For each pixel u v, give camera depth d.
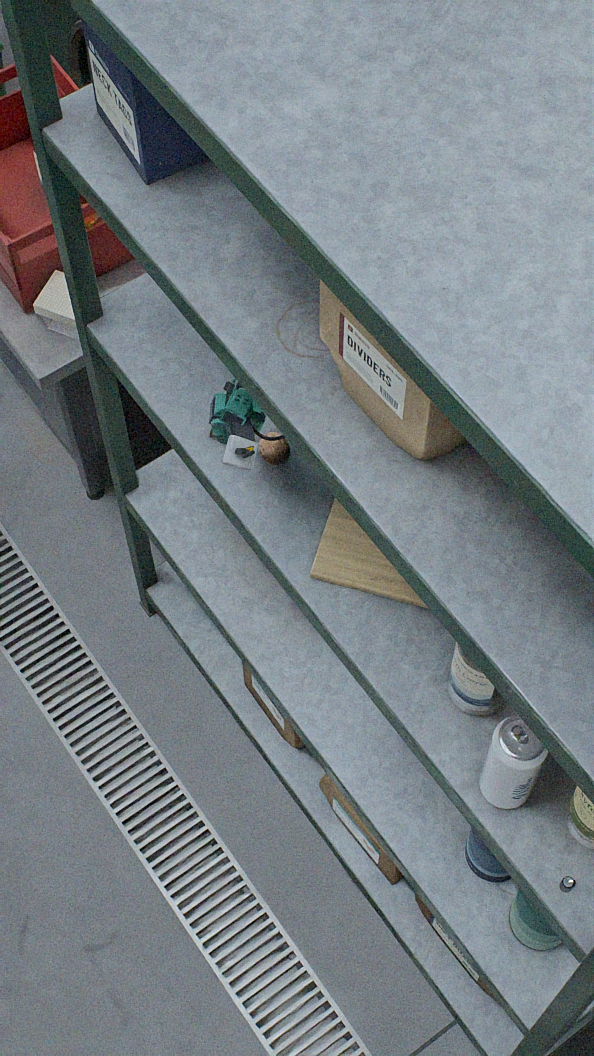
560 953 2.154
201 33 1.362
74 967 2.636
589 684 1.399
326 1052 2.665
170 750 2.841
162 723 2.869
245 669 2.692
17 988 2.618
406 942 2.537
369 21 1.369
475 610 1.439
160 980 2.623
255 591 2.455
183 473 2.571
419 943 2.536
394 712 1.813
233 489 1.974
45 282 2.687
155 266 1.661
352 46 1.352
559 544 1.475
